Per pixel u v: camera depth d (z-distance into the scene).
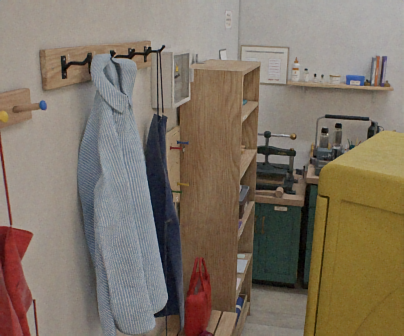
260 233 3.497
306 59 3.807
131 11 1.748
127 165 1.491
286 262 3.530
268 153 3.538
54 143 1.309
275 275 3.564
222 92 2.307
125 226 1.463
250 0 3.760
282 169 3.560
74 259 1.470
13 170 1.143
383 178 1.838
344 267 2.018
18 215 1.175
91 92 1.495
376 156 2.071
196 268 2.412
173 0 2.202
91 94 1.496
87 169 1.482
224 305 2.608
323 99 3.866
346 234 1.981
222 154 2.388
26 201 1.203
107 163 1.402
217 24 3.100
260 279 3.593
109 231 1.416
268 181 3.510
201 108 2.344
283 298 3.506
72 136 1.401
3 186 1.111
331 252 2.016
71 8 1.342
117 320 1.516
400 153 2.141
